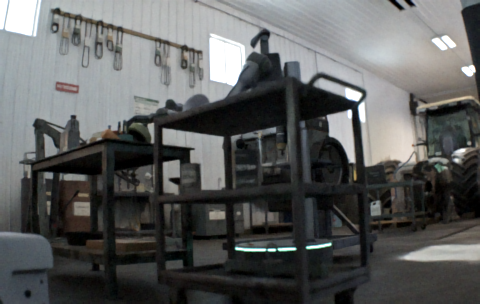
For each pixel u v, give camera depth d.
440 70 15.700
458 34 12.131
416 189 8.313
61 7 7.246
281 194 1.439
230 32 10.464
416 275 2.321
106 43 7.869
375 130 15.462
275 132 3.904
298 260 1.350
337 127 13.439
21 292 1.485
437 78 16.726
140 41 8.459
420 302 1.622
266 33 2.746
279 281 1.609
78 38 7.363
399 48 13.511
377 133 15.552
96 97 7.562
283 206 3.759
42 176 4.115
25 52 6.650
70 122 2.816
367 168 7.083
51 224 4.188
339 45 13.282
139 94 8.255
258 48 11.165
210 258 4.345
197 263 3.883
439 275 2.201
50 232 4.154
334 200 12.473
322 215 4.290
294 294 1.352
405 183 6.597
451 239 4.313
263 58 2.418
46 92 6.858
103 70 7.741
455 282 1.918
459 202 9.041
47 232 4.123
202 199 1.706
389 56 14.262
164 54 8.779
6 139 6.228
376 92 16.079
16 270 1.481
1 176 6.077
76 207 6.236
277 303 1.927
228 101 1.658
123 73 8.060
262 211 10.253
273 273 1.750
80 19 7.448
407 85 17.665
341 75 14.204
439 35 12.231
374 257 3.521
